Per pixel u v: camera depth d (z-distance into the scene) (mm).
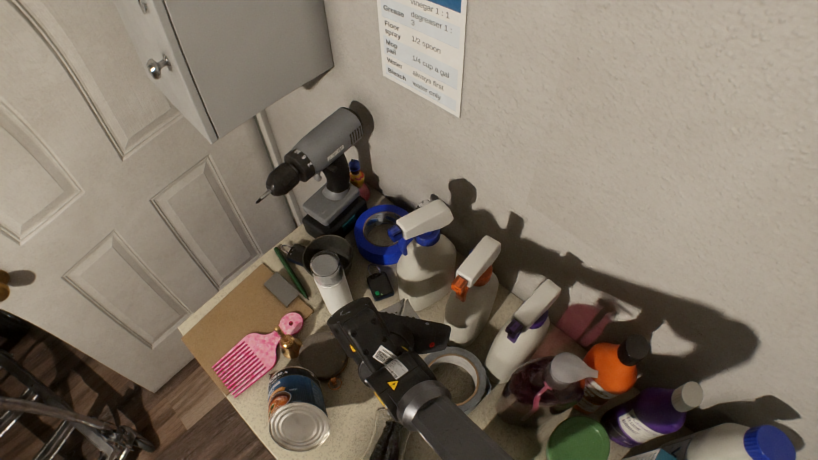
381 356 461
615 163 438
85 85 754
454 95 560
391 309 640
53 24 638
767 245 337
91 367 1584
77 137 798
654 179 410
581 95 416
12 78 634
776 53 244
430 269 666
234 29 539
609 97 392
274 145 1242
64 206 859
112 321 1171
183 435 1442
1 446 1382
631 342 482
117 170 939
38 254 851
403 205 887
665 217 427
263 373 703
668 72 324
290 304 782
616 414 583
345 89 756
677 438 580
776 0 228
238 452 1418
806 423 417
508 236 683
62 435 1171
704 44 281
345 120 707
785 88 253
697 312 464
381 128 755
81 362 1595
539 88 452
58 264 913
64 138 772
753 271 366
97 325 1124
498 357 603
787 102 257
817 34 224
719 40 270
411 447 637
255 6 539
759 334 399
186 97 569
